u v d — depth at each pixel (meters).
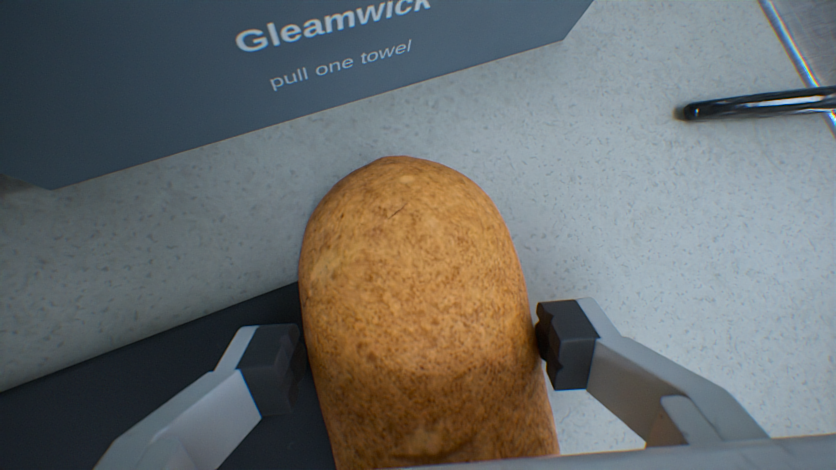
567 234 0.168
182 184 0.145
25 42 0.082
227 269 0.141
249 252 0.144
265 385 0.089
